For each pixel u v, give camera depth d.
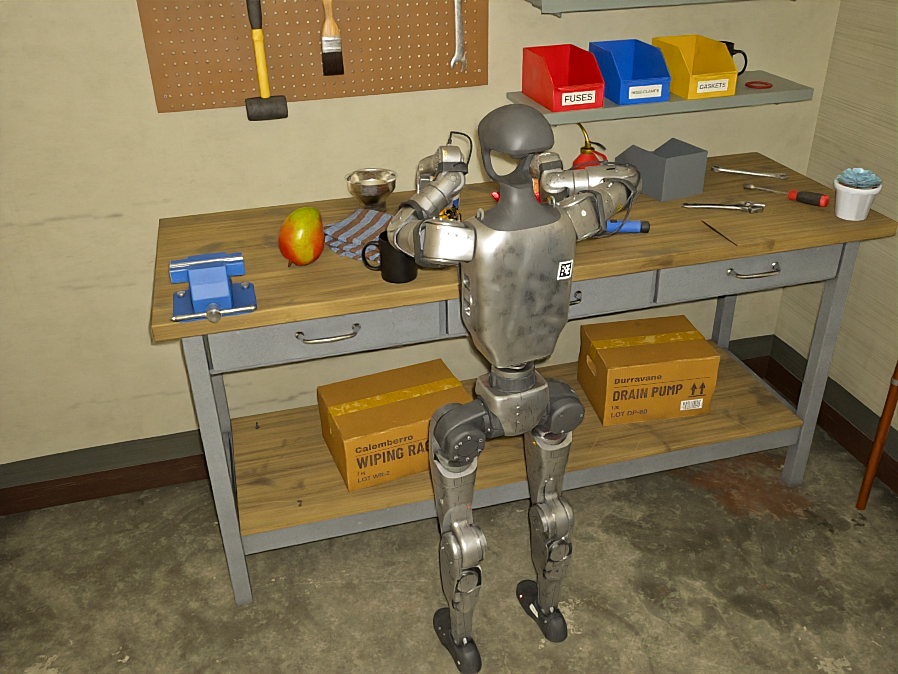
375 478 2.213
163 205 2.205
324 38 2.063
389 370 2.405
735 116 2.534
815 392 2.384
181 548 2.380
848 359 2.639
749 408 2.497
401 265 1.818
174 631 2.122
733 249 1.992
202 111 2.118
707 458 2.410
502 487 2.252
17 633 2.127
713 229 2.063
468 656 1.978
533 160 1.792
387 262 1.821
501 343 1.570
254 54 2.064
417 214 1.648
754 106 2.535
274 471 2.284
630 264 1.934
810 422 2.438
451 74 2.218
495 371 1.667
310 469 2.289
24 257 2.174
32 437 2.422
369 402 2.264
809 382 2.382
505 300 1.521
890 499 2.498
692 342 2.449
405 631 2.107
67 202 2.137
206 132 2.145
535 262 1.504
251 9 1.983
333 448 2.285
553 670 1.997
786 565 2.275
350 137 2.251
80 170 2.108
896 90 2.291
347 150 2.266
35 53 1.958
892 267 2.401
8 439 2.405
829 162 2.589
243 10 2.010
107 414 2.451
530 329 1.580
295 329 1.847
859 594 2.181
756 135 2.585
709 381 2.416
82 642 2.098
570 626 2.110
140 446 2.530
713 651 2.035
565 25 2.261
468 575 1.873
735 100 2.226
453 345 2.657
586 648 2.050
